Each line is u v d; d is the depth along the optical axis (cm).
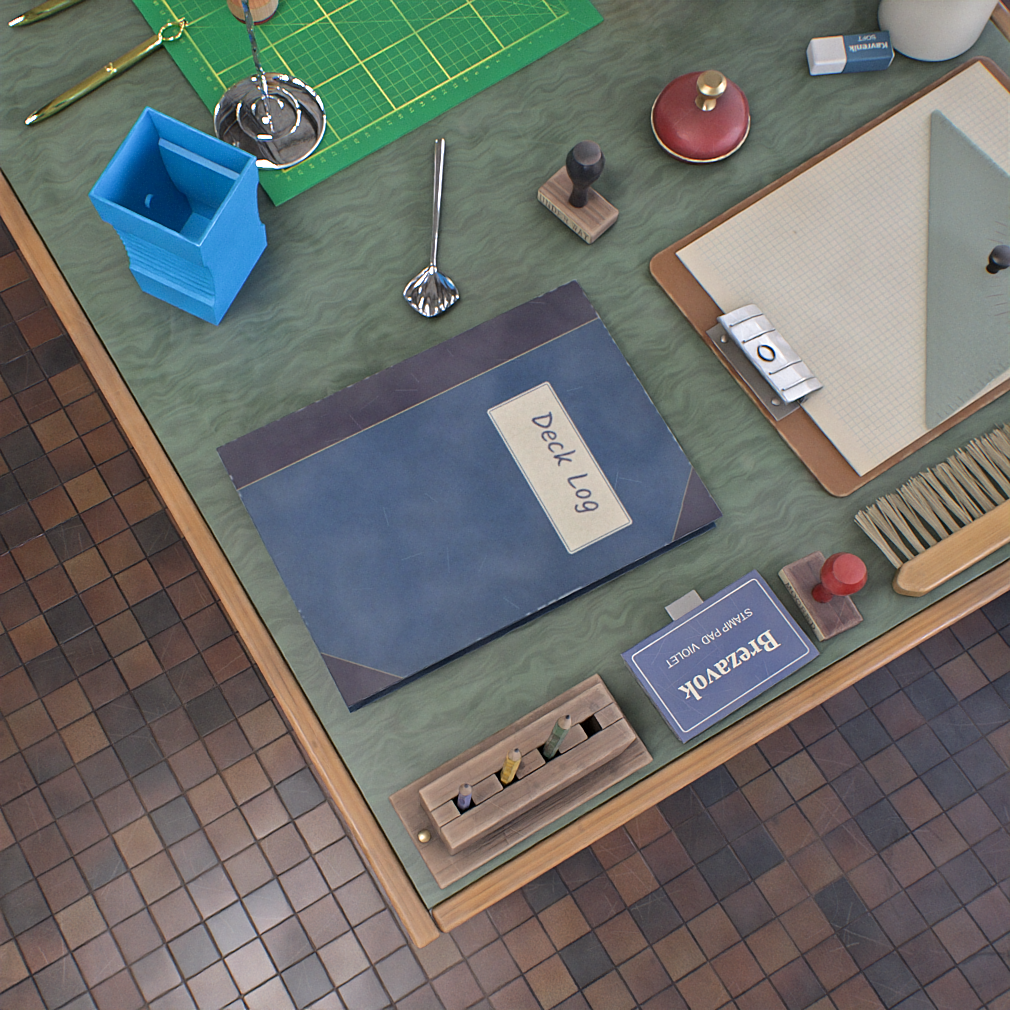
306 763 162.8
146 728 164.1
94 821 160.5
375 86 90.8
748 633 77.7
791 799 161.8
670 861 159.4
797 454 82.5
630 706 77.7
